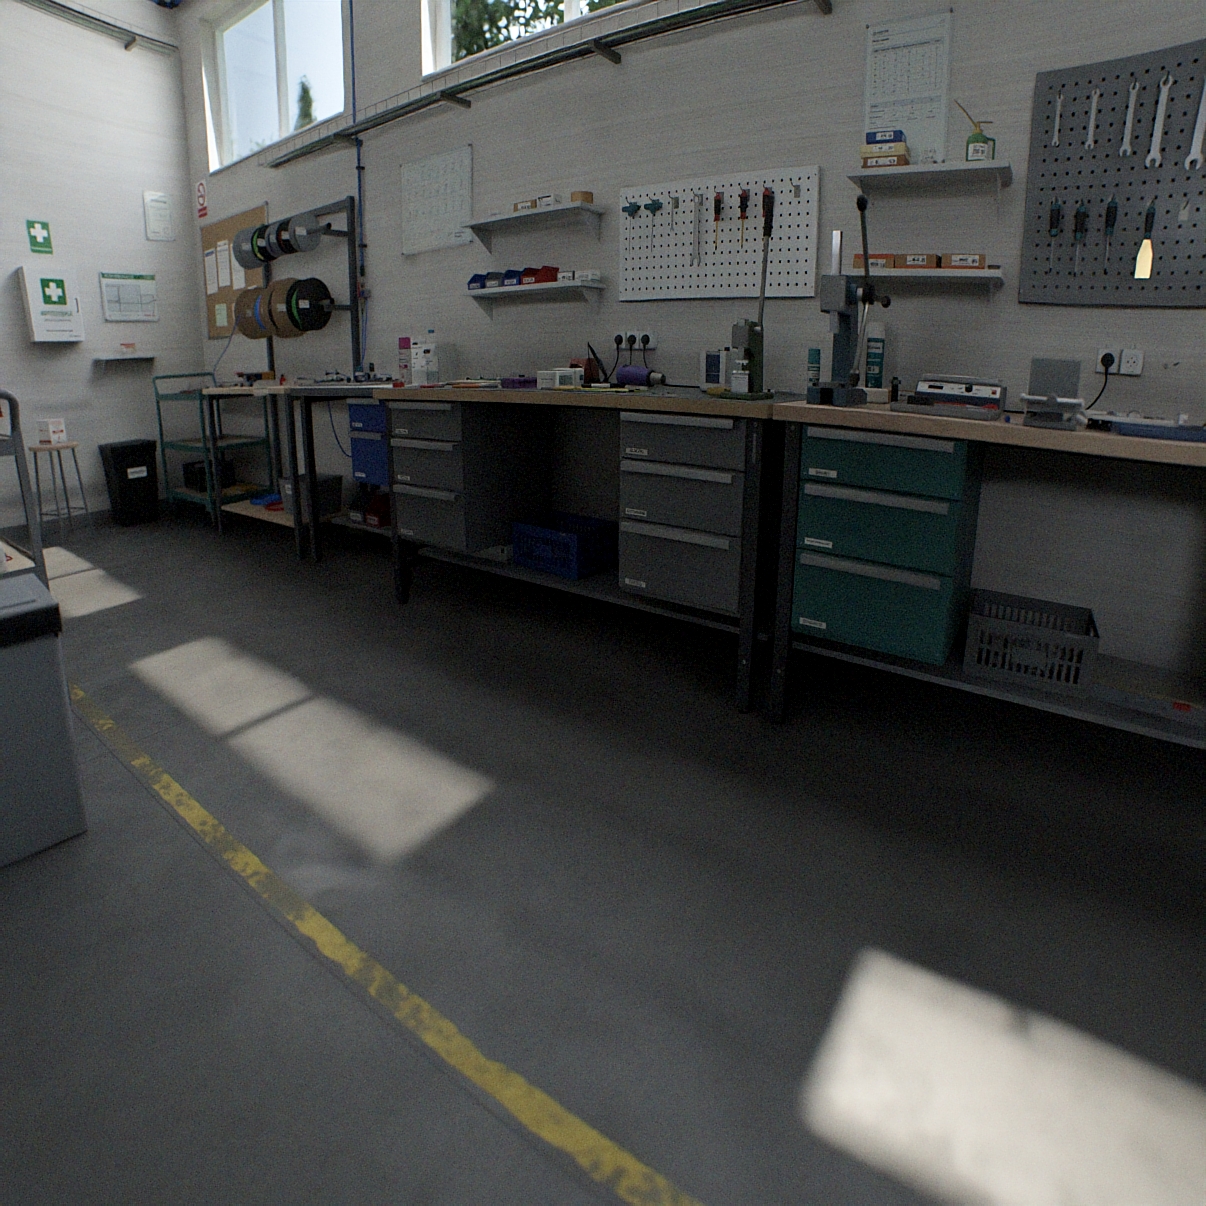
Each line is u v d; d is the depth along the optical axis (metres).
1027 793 1.919
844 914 1.516
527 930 1.485
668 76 2.833
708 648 2.958
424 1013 1.269
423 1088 1.123
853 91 2.421
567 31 2.843
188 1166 0.968
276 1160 0.987
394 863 1.674
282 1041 1.186
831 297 2.034
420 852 1.718
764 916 1.521
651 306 3.118
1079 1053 1.143
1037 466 2.322
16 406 1.802
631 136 2.996
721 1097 1.117
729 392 2.246
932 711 2.413
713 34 2.680
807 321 2.720
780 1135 1.049
